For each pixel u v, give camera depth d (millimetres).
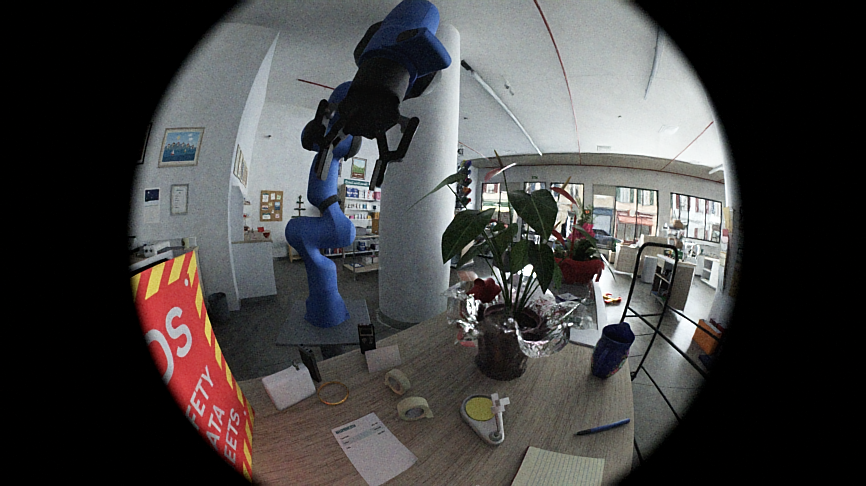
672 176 3917
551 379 336
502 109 4207
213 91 911
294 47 1719
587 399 243
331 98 398
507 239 502
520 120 4610
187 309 93
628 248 4064
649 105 1881
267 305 1986
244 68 1120
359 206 5427
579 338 476
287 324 539
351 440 185
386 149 216
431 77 296
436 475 141
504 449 181
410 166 1898
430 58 176
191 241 1103
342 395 283
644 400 586
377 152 5921
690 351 684
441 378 373
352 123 202
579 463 105
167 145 607
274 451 105
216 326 1154
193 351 81
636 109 2256
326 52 2102
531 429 213
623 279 3803
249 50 1033
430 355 456
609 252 6159
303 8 998
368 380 342
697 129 1283
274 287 2205
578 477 80
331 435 184
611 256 5788
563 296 809
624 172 5582
